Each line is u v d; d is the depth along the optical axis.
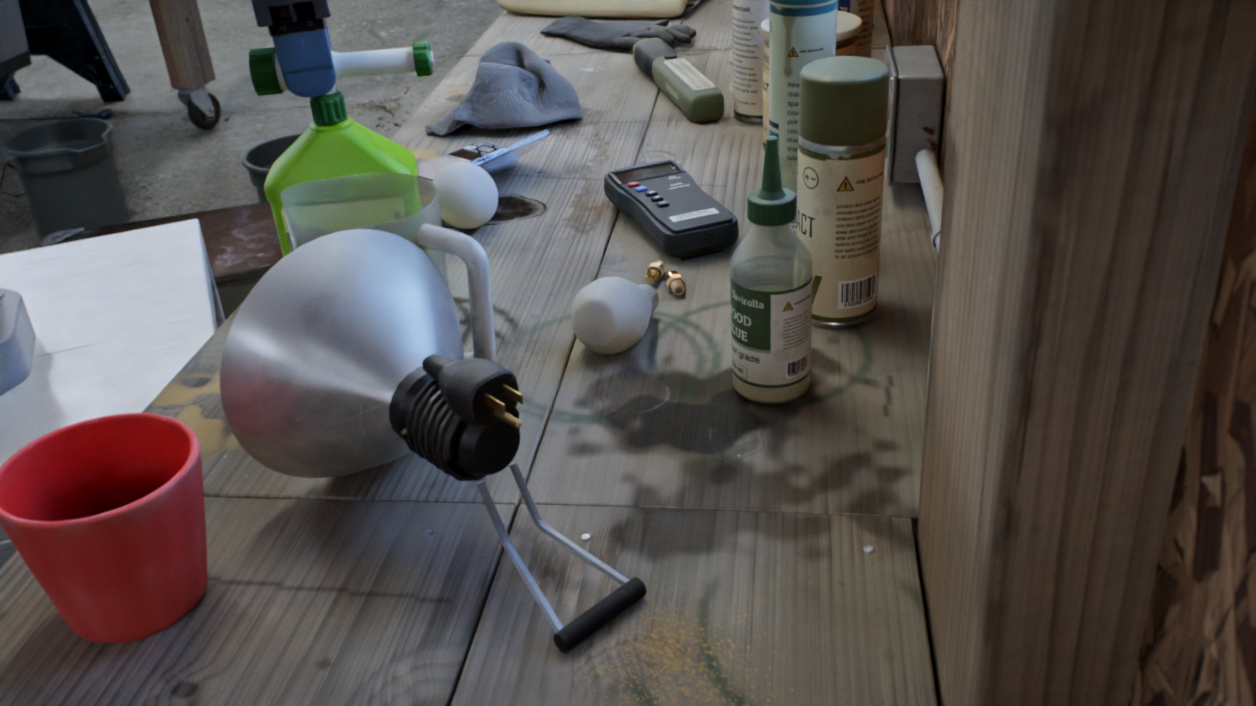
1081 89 0.352
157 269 1.241
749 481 0.739
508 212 1.157
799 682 0.590
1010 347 0.404
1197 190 0.362
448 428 0.637
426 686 0.604
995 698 0.478
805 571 0.662
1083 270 0.380
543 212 1.152
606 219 1.128
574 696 0.591
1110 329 0.390
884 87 0.824
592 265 1.038
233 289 2.539
